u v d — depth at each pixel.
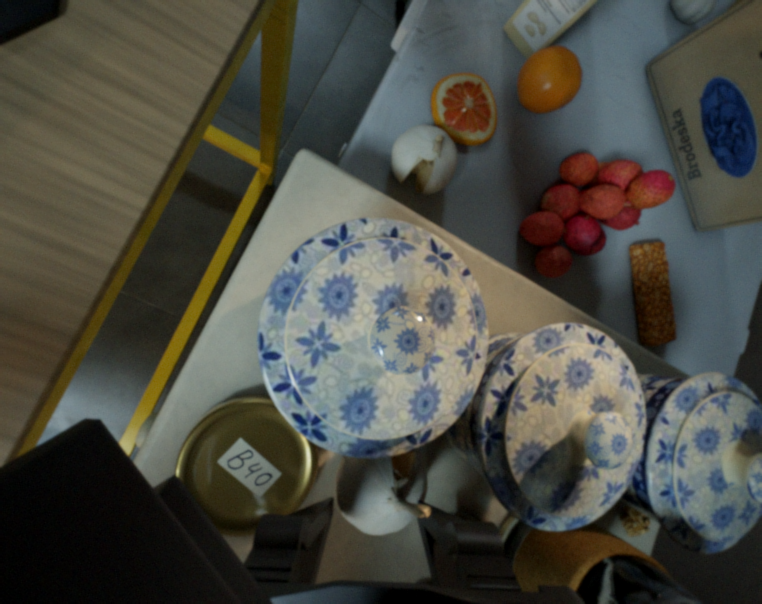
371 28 1.266
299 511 0.194
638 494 0.238
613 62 0.435
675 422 0.226
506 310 0.291
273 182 1.158
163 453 0.219
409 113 0.358
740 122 0.387
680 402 0.229
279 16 0.494
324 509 0.202
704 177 0.435
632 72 0.444
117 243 0.328
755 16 0.352
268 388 0.160
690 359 0.459
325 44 1.218
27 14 0.306
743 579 0.441
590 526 0.246
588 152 0.421
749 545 0.450
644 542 0.325
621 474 0.205
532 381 0.190
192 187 1.091
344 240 0.169
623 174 0.356
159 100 0.341
